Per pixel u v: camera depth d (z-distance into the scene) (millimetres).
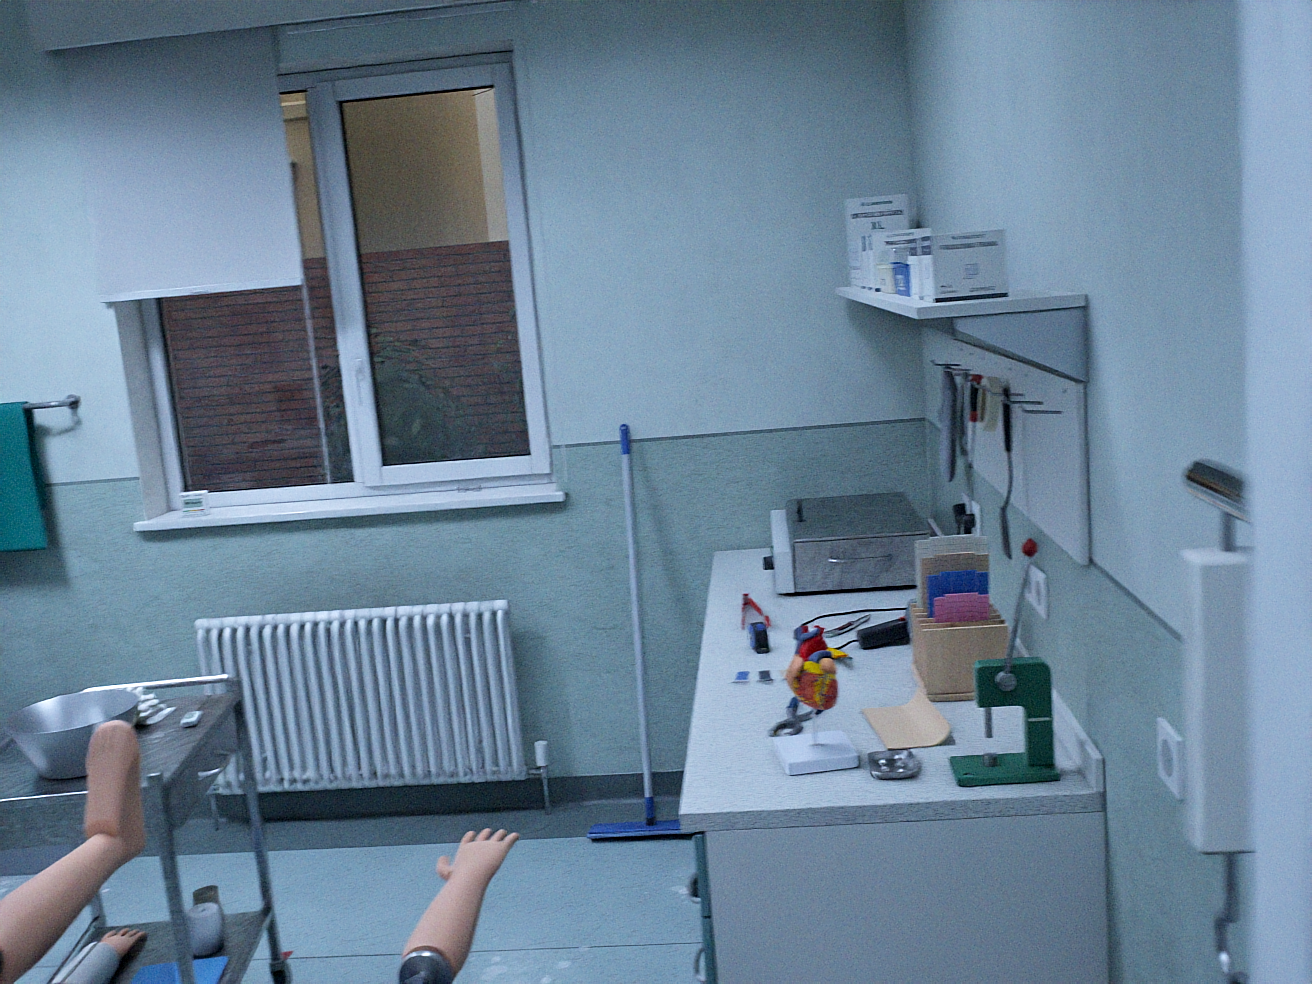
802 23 3810
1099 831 2070
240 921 3088
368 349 4266
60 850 4050
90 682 4344
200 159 3994
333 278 4222
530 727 4253
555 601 4172
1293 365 221
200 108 3968
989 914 2108
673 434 4050
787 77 3840
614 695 4212
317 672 4276
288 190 3989
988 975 2127
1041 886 2093
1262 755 248
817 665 2254
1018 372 2436
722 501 4075
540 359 4217
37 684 4360
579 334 4018
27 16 3976
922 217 3743
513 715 4116
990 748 2279
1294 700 231
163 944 3004
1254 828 255
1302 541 222
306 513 4148
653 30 3845
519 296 4165
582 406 4056
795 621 3201
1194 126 1435
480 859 1950
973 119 2804
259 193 3997
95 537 4253
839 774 2222
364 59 3994
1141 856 1870
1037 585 2429
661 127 3892
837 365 3975
